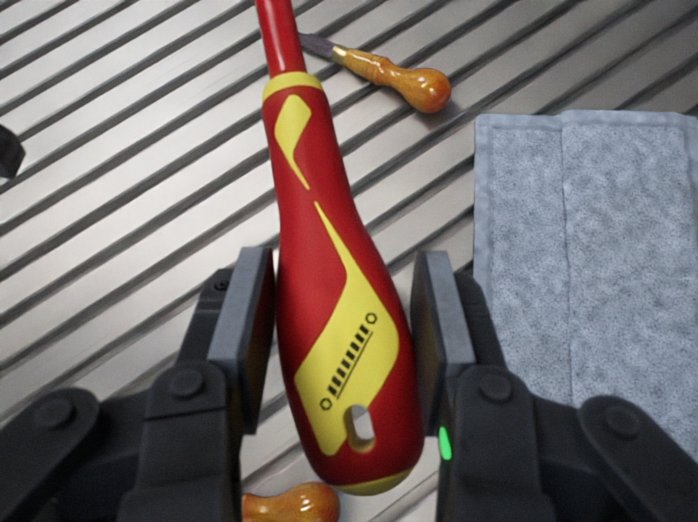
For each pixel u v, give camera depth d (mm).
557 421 85
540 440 82
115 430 81
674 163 357
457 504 63
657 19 403
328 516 293
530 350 335
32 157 401
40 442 74
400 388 110
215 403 80
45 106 414
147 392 88
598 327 328
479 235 359
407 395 111
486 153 376
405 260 374
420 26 414
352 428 124
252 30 423
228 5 431
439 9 418
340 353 110
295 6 427
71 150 411
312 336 111
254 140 394
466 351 92
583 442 78
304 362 111
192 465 72
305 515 291
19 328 364
